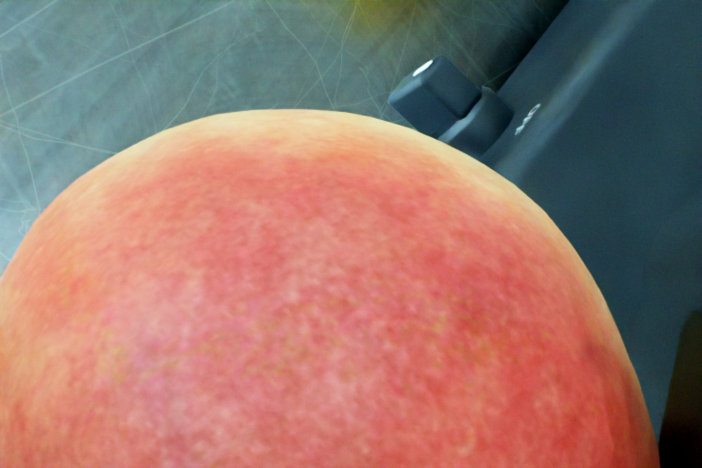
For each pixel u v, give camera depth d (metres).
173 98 0.302
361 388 0.098
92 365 0.102
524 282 0.109
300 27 0.319
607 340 0.116
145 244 0.107
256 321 0.100
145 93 0.299
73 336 0.104
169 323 0.101
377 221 0.107
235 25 0.312
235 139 0.119
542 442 0.103
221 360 0.099
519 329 0.106
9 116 0.286
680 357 0.125
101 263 0.107
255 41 0.313
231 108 0.307
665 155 0.265
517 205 0.119
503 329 0.105
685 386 0.123
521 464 0.102
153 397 0.098
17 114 0.286
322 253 0.104
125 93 0.297
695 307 0.261
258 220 0.106
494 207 0.116
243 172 0.112
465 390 0.101
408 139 0.123
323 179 0.110
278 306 0.101
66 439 0.101
